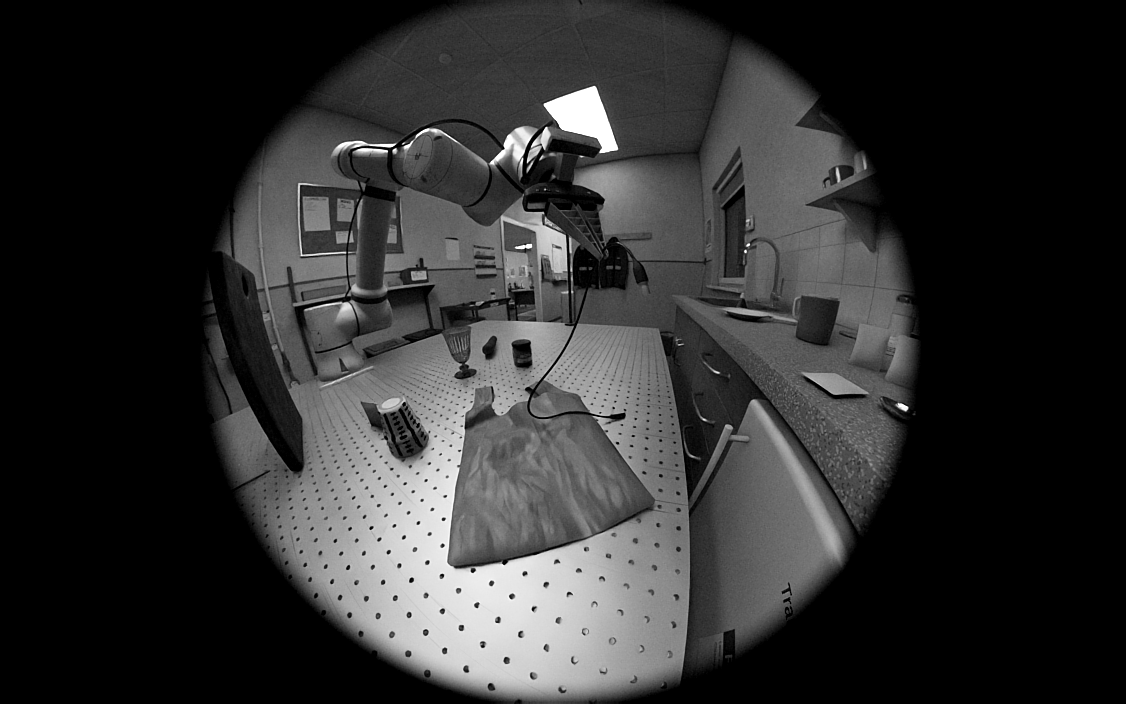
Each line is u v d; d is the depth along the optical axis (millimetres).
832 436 78
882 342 101
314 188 774
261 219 503
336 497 167
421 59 561
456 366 664
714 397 458
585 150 224
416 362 711
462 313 2514
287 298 801
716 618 98
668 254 2454
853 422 71
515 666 54
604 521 182
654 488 221
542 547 157
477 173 261
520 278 8446
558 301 5224
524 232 6524
